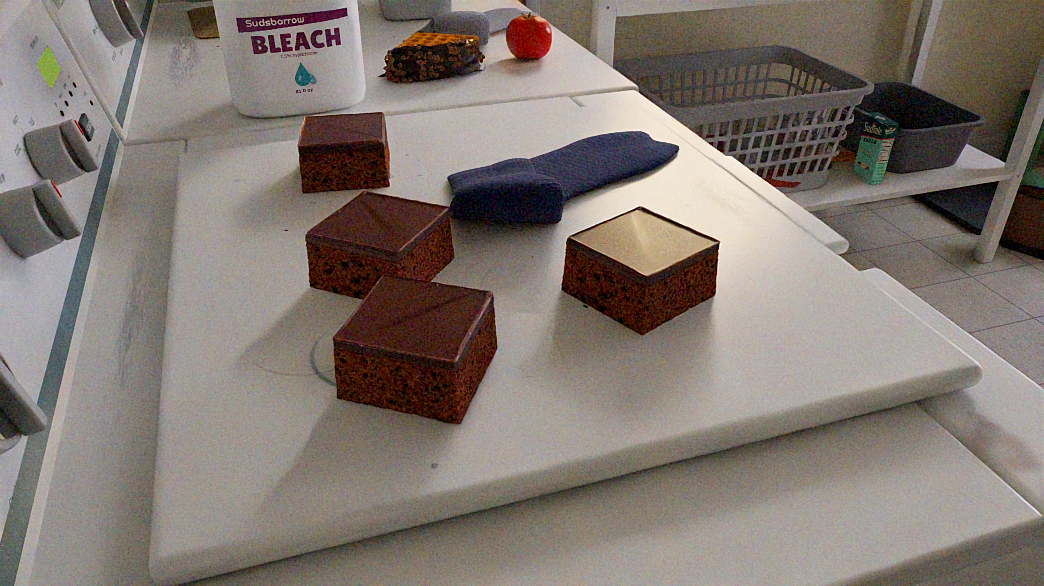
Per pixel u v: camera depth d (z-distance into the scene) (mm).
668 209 656
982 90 2789
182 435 429
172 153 806
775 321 521
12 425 364
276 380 468
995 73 2767
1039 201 2403
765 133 1999
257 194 678
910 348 496
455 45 990
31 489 406
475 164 731
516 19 1054
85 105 741
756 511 412
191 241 609
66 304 534
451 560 386
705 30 2330
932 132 2174
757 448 451
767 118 1972
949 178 2248
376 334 436
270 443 424
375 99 942
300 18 838
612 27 1666
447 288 475
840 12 2442
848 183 2216
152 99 942
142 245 646
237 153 752
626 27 2247
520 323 518
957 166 2319
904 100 2508
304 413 444
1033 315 2205
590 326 515
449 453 418
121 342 535
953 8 2568
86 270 591
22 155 555
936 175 2265
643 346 497
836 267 578
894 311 531
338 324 517
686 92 2417
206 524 377
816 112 2010
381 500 391
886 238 2575
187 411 445
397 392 438
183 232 621
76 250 587
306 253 594
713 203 665
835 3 2420
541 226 630
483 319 456
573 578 378
